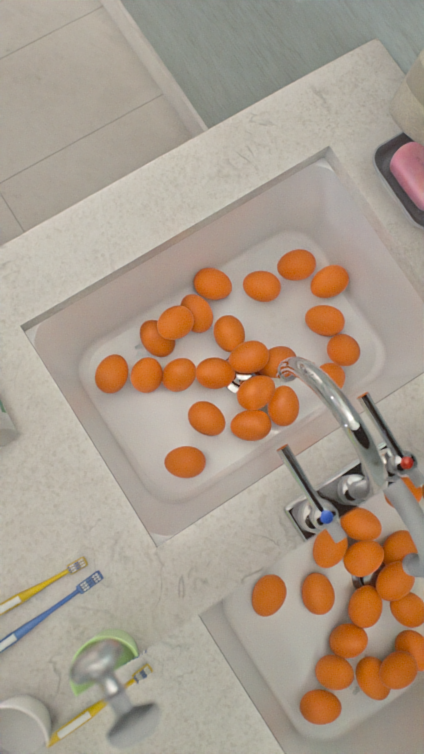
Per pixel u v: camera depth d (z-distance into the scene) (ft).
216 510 2.618
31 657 2.492
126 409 3.195
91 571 2.553
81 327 3.042
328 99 2.915
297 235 3.376
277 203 3.126
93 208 2.770
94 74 5.902
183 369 3.074
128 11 5.650
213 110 5.220
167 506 3.060
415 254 2.833
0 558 2.538
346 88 2.929
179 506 3.064
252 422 3.086
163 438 3.186
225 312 3.300
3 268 2.707
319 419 3.163
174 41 5.133
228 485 2.984
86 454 2.617
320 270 3.262
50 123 5.805
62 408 2.638
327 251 3.333
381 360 3.305
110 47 5.952
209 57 4.730
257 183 2.835
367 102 2.926
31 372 2.651
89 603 2.535
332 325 3.183
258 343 3.088
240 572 2.589
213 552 2.593
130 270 2.878
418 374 2.934
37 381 2.648
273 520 2.627
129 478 2.964
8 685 2.471
